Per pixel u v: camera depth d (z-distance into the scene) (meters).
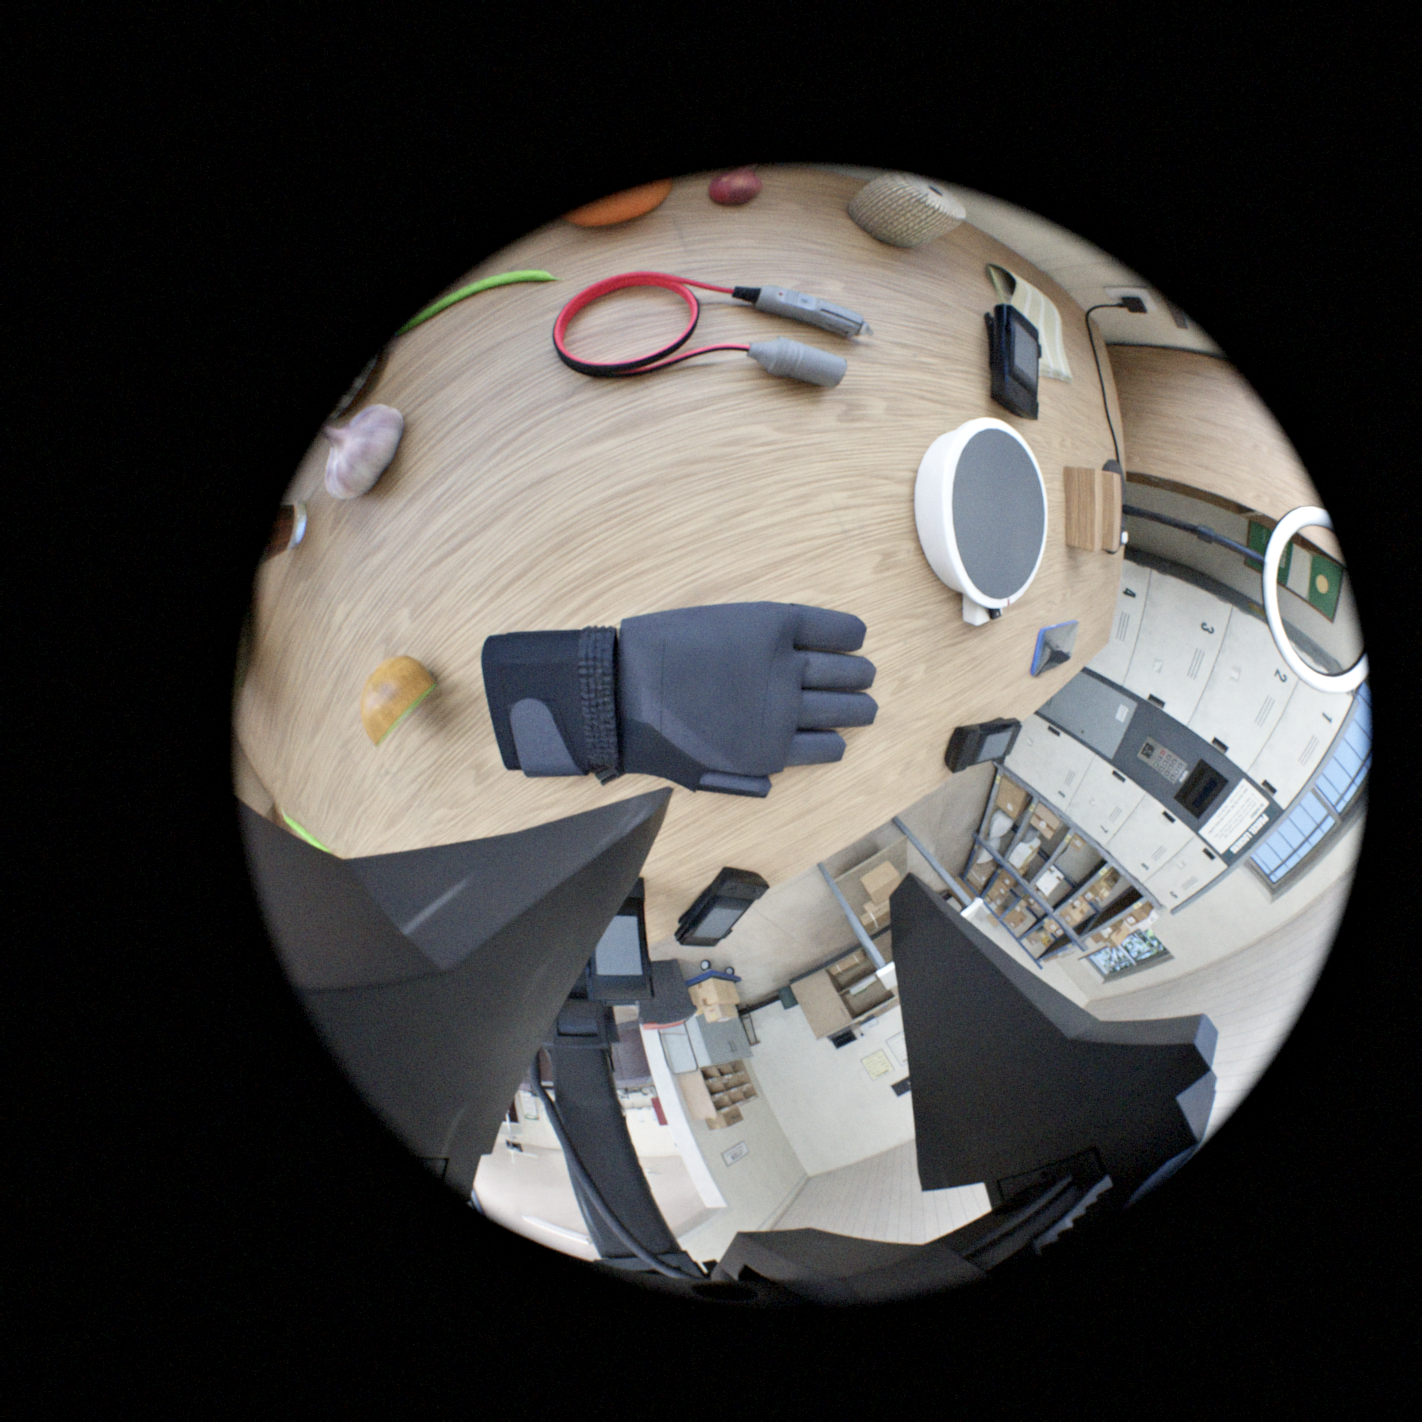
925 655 0.268
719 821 0.267
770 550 0.170
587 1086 0.105
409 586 0.074
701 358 0.086
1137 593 0.762
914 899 0.069
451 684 0.115
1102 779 1.323
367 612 0.058
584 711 0.145
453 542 0.081
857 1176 1.177
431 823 0.136
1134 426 0.197
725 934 0.308
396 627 0.077
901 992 0.057
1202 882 0.659
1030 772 1.931
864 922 2.213
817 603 0.201
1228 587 0.413
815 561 0.185
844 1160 1.553
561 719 0.140
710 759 0.199
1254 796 0.375
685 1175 1.680
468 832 0.159
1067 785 1.618
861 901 2.061
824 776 0.293
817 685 0.213
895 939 0.067
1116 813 1.267
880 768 0.324
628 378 0.079
